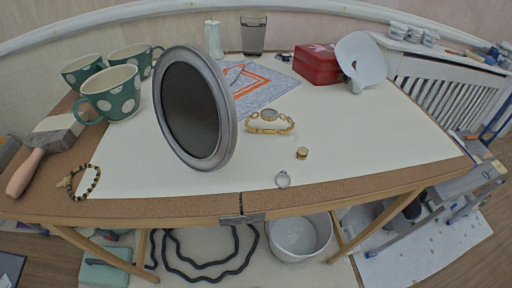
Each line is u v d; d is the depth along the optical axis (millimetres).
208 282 752
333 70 445
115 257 472
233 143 209
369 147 321
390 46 531
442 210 511
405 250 815
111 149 308
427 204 978
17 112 653
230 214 240
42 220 221
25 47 479
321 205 258
